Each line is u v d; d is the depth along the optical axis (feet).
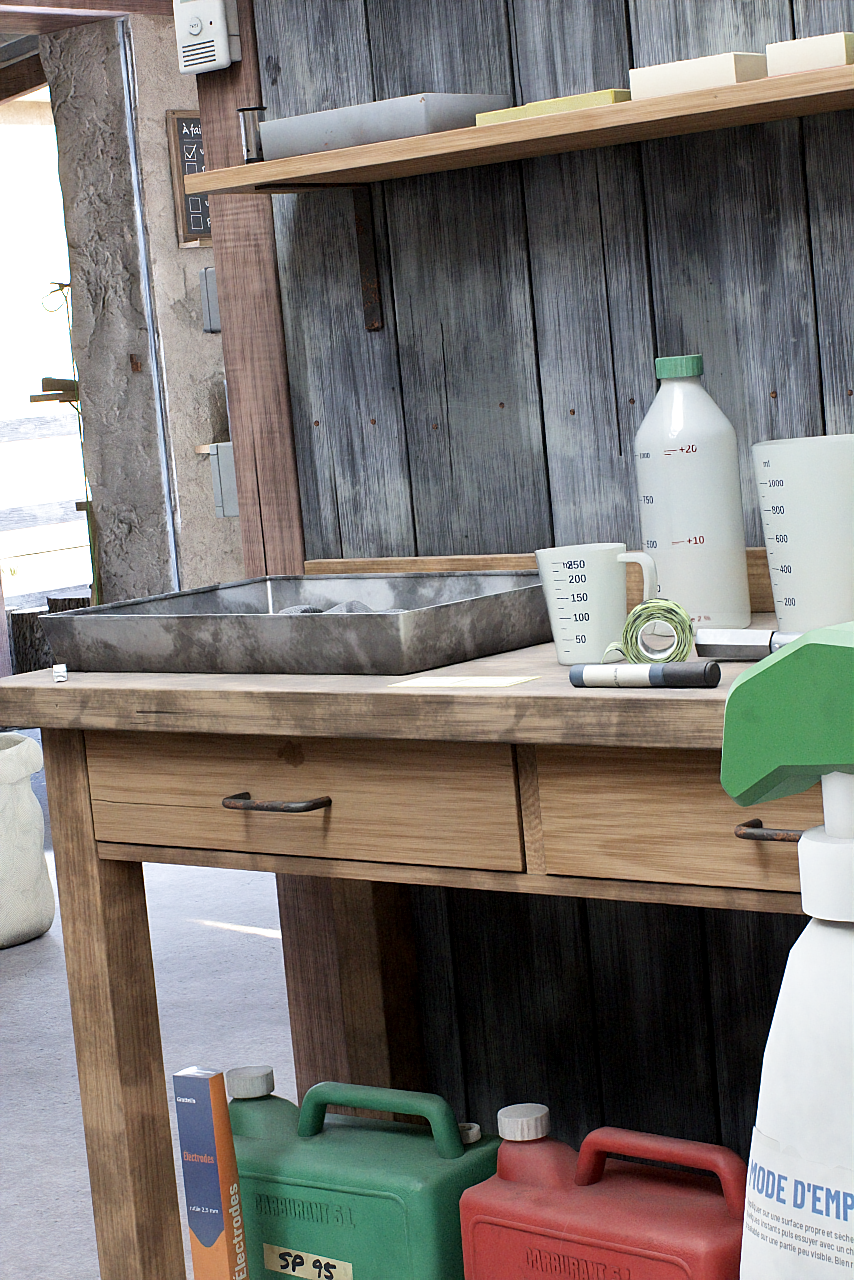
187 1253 10.943
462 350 8.636
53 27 21.790
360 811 7.159
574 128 7.530
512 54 8.334
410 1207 7.932
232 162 9.171
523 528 8.574
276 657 7.453
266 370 9.204
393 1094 8.210
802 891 2.027
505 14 8.333
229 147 9.170
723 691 6.261
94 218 22.032
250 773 7.417
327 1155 8.224
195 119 21.902
